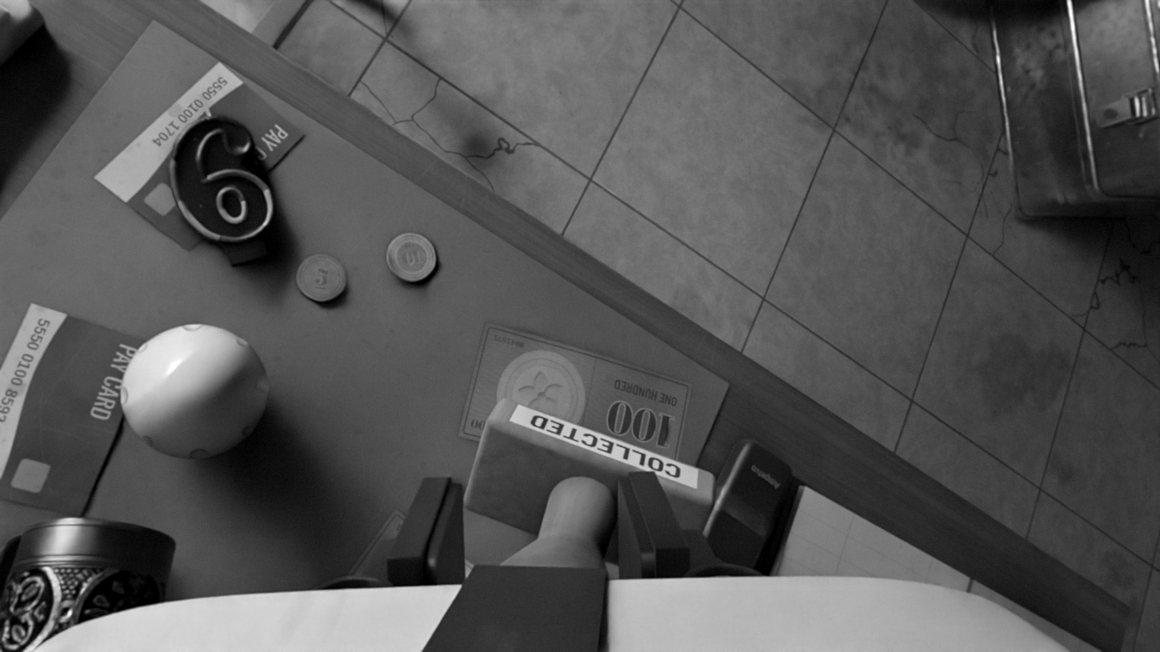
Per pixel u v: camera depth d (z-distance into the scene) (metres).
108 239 0.378
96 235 0.376
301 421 0.403
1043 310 1.753
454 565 0.138
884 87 1.639
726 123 1.471
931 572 0.545
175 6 0.403
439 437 0.430
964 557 0.570
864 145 1.599
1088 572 1.718
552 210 1.313
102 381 0.370
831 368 1.504
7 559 0.349
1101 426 1.786
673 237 1.400
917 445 1.567
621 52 1.399
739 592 0.076
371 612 0.073
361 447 0.413
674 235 1.401
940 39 1.720
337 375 0.412
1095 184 1.582
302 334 0.408
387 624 0.071
